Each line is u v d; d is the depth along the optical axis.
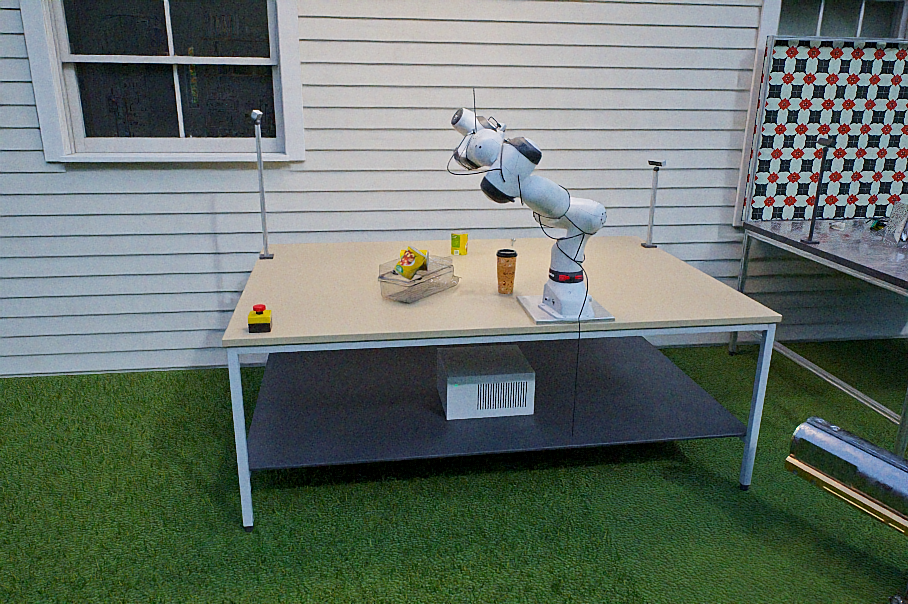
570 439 2.603
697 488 2.721
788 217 3.886
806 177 3.827
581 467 2.856
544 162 3.667
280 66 3.336
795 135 3.748
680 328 2.448
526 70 3.515
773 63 3.599
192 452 2.928
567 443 2.574
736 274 4.028
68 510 2.532
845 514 2.571
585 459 2.916
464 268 3.032
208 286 3.608
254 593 2.141
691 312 2.505
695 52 3.611
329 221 3.599
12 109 3.232
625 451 2.983
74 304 3.539
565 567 2.274
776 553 2.355
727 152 3.803
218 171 3.449
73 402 3.352
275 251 3.275
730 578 2.234
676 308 2.546
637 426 2.707
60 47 3.228
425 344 2.315
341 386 3.016
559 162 3.679
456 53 3.439
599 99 3.610
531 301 2.554
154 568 2.235
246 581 2.191
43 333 3.557
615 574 2.245
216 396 3.435
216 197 3.483
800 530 2.477
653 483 2.751
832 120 3.747
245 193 3.499
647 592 2.168
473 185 3.648
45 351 3.586
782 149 3.753
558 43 3.491
